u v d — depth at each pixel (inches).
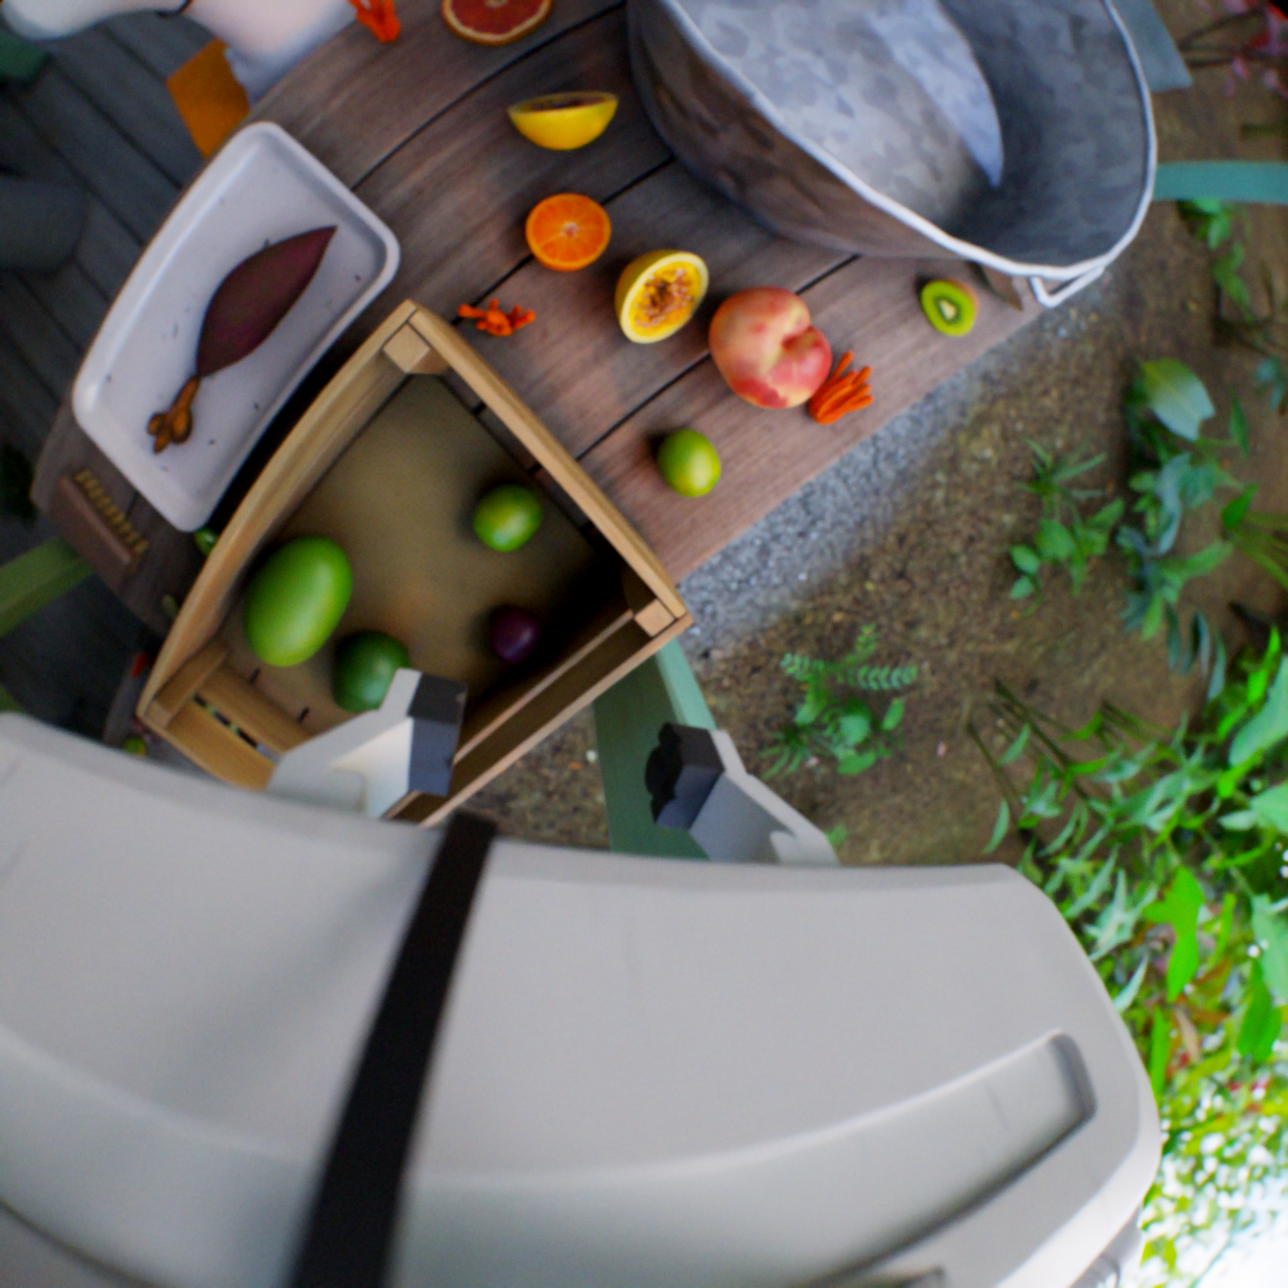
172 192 18.05
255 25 4.18
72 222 14.34
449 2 6.03
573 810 68.15
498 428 14.32
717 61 4.72
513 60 7.99
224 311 8.97
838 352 14.55
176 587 14.88
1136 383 42.07
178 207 7.45
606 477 16.02
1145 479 48.21
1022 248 8.46
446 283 11.89
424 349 9.08
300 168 8.45
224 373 11.54
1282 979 33.42
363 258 10.84
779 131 5.66
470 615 17.29
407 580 16.22
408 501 14.83
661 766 4.42
